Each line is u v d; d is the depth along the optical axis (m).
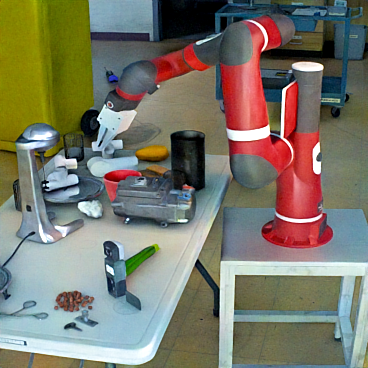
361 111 5.278
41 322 1.590
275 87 5.184
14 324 1.582
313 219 2.138
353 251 2.111
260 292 2.959
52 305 1.657
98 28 7.789
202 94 5.725
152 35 7.705
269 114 5.217
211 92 5.777
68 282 1.755
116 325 1.580
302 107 1.990
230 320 2.174
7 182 4.089
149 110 5.340
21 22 4.082
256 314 2.583
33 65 4.177
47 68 4.220
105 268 1.671
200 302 2.895
